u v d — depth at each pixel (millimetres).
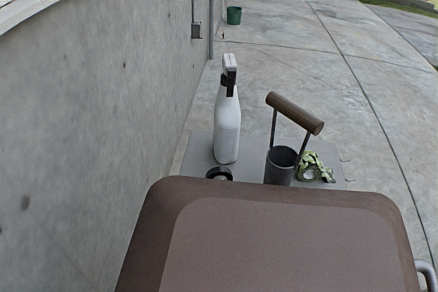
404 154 1974
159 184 395
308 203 330
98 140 822
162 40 1363
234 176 637
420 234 1420
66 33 583
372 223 300
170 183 388
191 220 304
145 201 377
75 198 704
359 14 5235
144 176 1303
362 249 275
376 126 2237
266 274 257
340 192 388
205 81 2685
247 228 298
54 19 525
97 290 829
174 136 1861
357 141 2078
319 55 3297
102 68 796
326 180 631
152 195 377
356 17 4991
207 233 292
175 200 338
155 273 262
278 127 2177
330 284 247
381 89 2746
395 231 299
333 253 273
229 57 537
